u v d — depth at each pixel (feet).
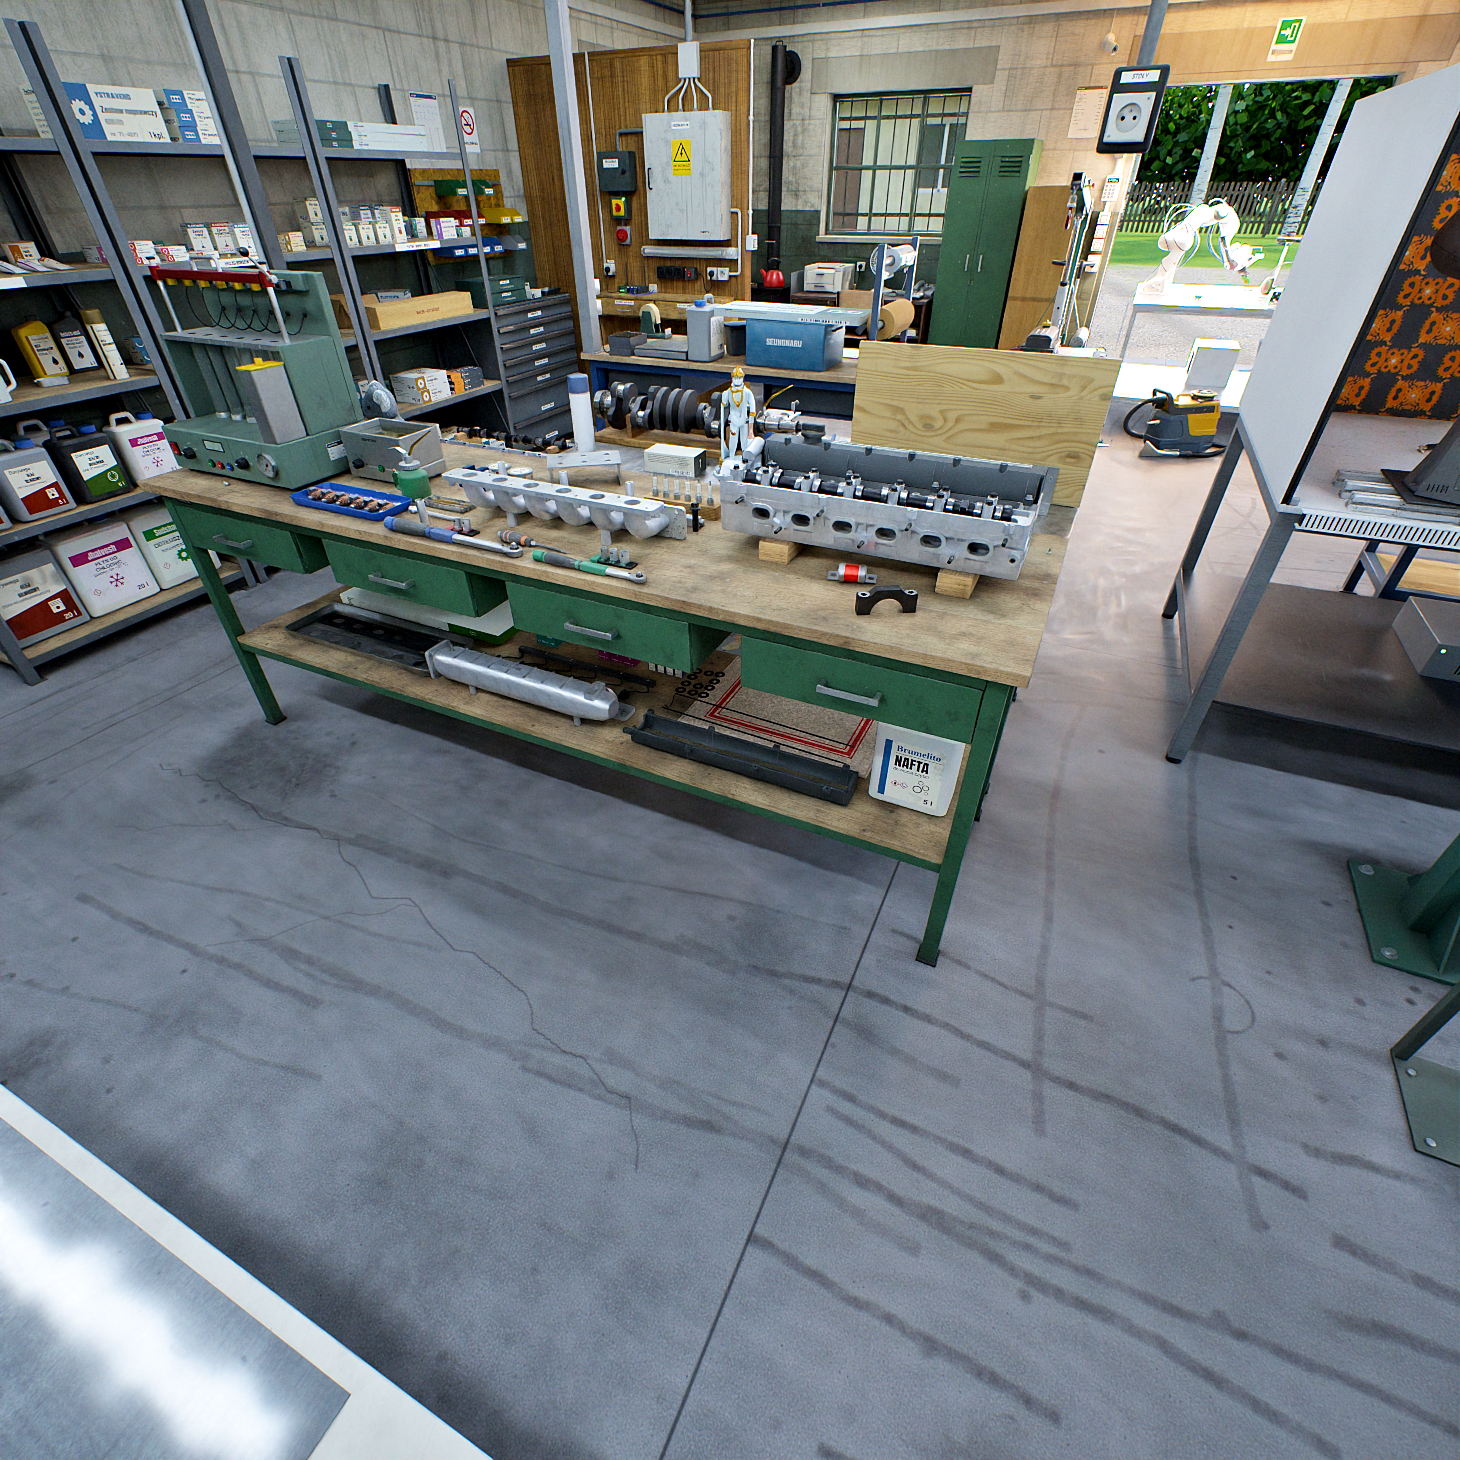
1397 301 8.087
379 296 13.571
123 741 8.535
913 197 21.185
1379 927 6.239
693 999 5.789
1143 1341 4.068
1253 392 8.471
